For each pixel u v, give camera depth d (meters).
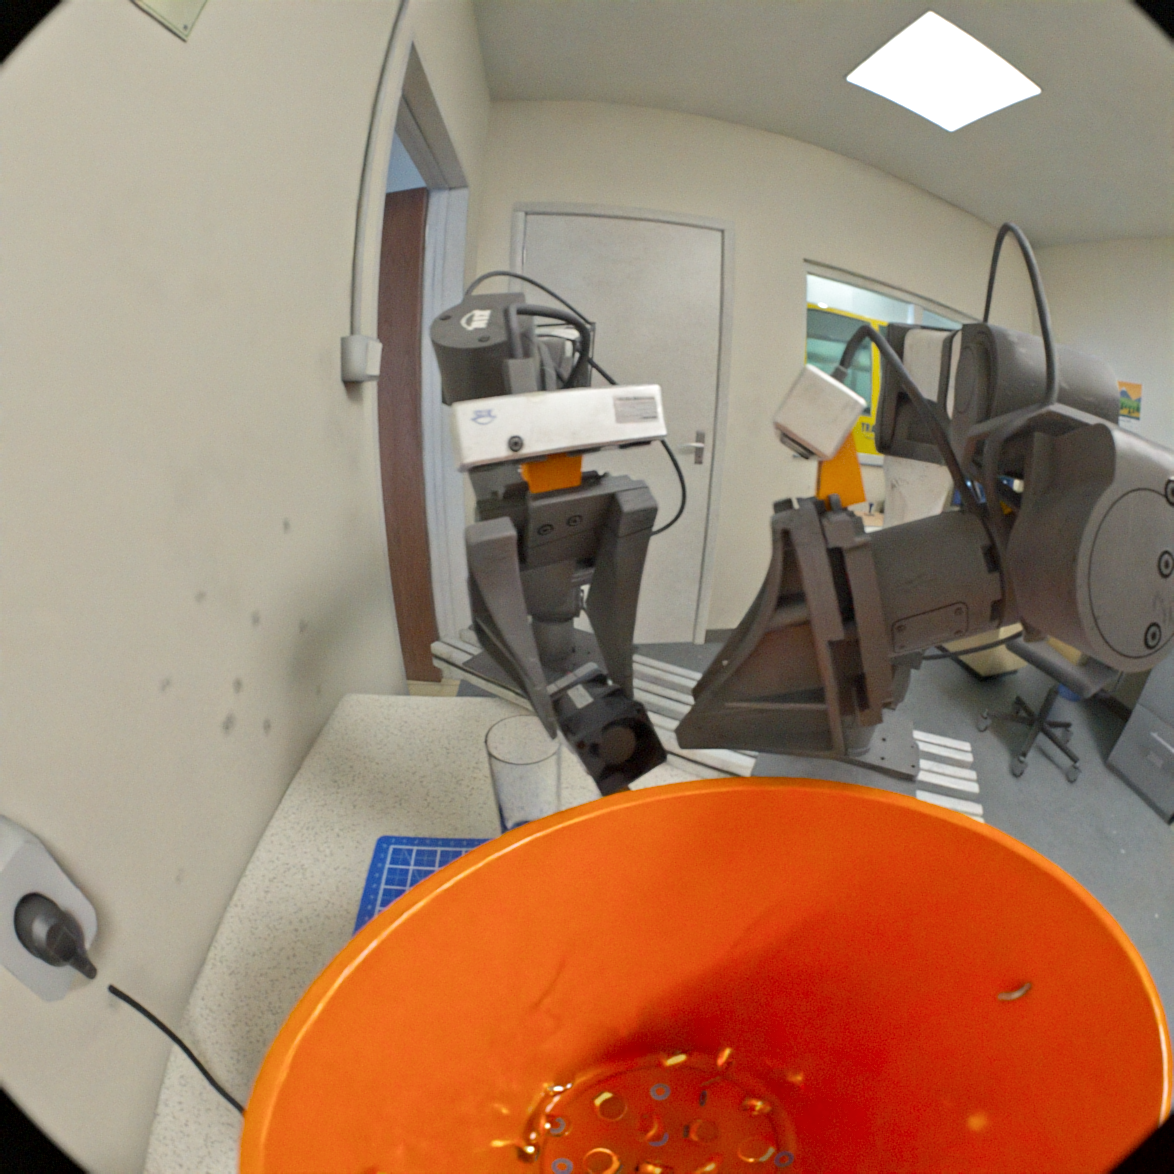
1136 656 0.072
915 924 0.133
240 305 0.345
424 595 1.816
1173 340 0.891
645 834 0.156
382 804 0.451
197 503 0.330
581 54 1.059
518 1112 0.150
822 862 0.157
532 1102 0.166
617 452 2.032
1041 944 0.082
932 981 0.119
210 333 0.309
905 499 0.365
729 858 0.165
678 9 0.760
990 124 0.833
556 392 0.176
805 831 0.157
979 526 0.147
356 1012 0.079
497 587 0.209
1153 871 0.595
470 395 0.229
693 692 0.252
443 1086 0.101
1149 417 1.195
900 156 1.380
